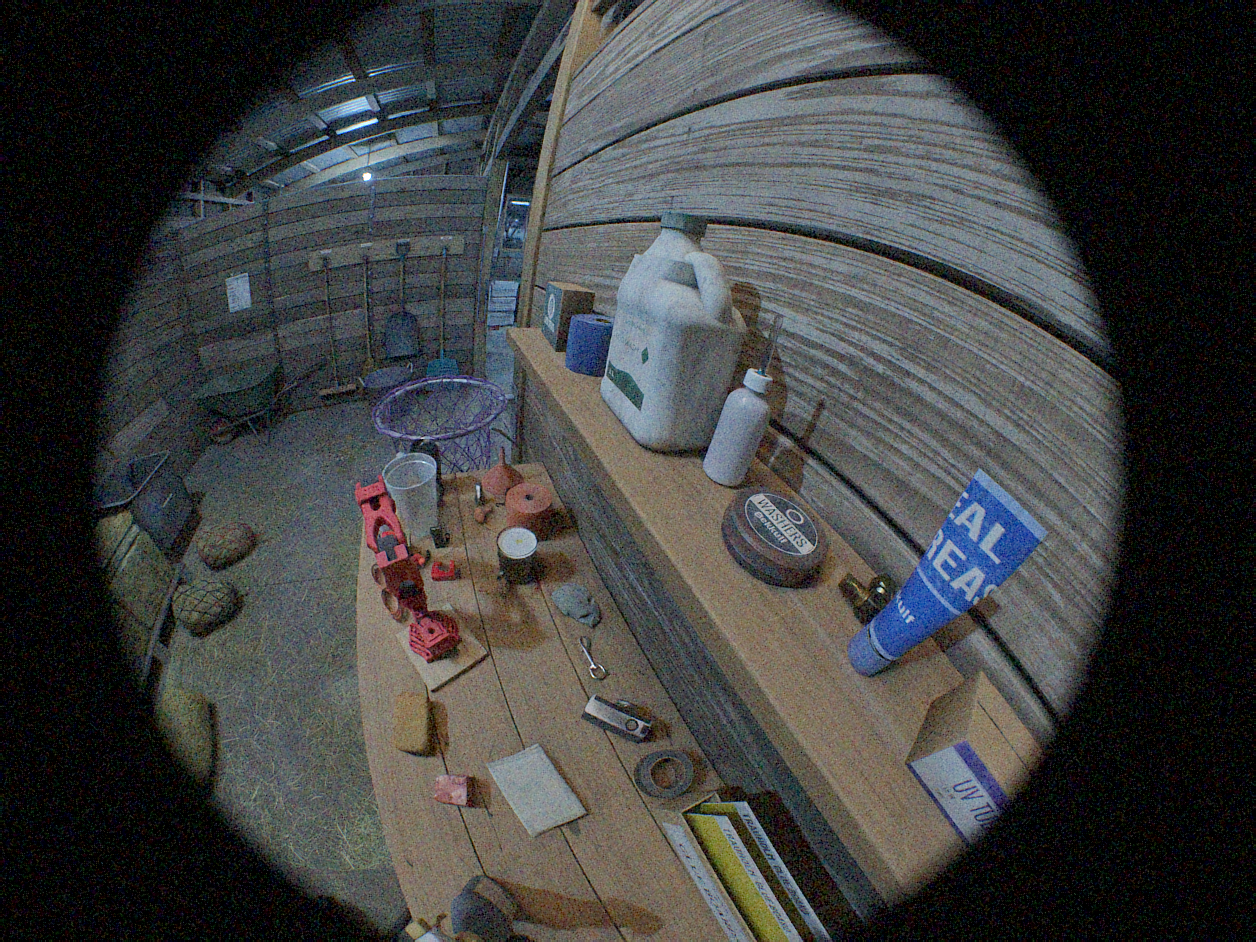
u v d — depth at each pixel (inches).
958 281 4.64
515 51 46.32
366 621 20.09
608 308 22.07
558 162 26.76
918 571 4.43
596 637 24.40
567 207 26.22
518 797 12.76
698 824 9.76
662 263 9.23
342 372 100.48
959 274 4.26
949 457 5.76
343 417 100.21
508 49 44.56
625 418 12.05
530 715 18.17
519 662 21.37
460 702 17.64
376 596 22.19
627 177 16.74
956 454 5.54
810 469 10.51
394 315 98.16
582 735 17.62
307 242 63.29
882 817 2.37
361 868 13.36
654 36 9.01
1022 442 3.64
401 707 14.81
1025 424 3.50
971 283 4.11
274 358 79.16
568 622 25.10
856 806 2.75
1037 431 3.19
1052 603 2.55
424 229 85.00
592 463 11.18
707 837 8.98
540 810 12.24
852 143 5.09
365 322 94.83
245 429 80.41
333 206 60.94
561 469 35.90
